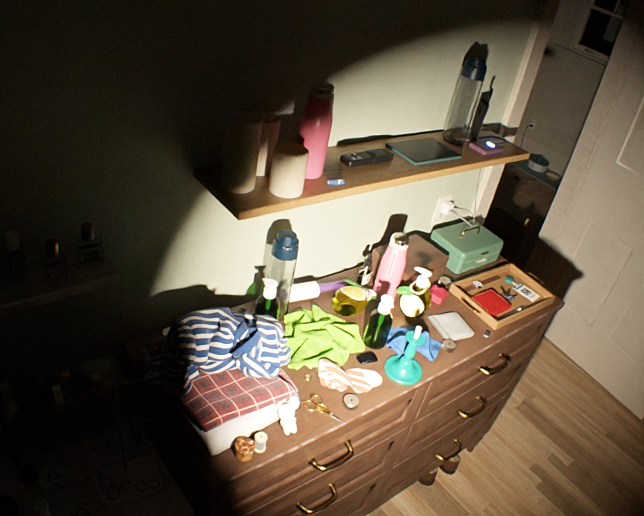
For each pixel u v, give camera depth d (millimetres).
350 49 1331
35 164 1009
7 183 991
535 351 2982
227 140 1135
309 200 1234
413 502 2099
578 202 2746
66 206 1103
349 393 1374
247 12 1107
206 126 1212
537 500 2178
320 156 1268
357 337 1544
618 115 2453
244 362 1183
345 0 1236
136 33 990
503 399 2123
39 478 1119
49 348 1272
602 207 2635
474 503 2131
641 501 2224
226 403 1187
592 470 2345
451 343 1566
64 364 1329
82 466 1181
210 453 1141
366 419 1396
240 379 1269
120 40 978
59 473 1145
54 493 1109
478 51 1627
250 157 1151
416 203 1878
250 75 1204
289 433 1232
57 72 936
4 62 863
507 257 3380
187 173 1252
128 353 1349
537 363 2902
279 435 1234
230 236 1445
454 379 1635
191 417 1203
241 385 1254
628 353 2658
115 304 1331
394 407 1464
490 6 1542
